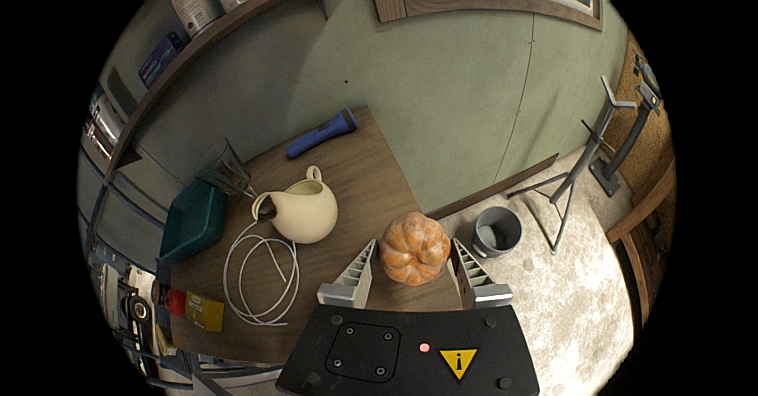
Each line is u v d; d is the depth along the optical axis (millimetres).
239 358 213
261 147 485
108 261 1204
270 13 250
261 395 739
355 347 77
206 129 380
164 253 338
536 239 958
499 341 67
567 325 615
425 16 332
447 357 66
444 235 169
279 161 450
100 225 308
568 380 382
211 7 142
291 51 329
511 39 396
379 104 496
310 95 422
